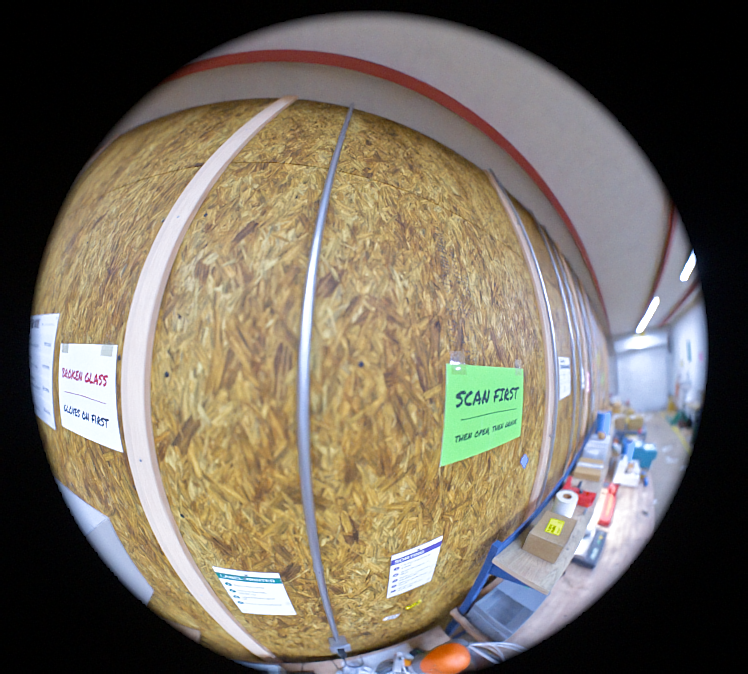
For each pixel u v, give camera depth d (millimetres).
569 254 1213
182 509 158
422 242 399
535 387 520
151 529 106
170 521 130
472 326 417
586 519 212
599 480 341
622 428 1116
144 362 168
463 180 575
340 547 245
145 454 142
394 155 442
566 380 690
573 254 1184
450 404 362
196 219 227
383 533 278
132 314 160
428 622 248
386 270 352
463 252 452
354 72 248
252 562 178
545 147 388
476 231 505
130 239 159
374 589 240
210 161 218
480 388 400
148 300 175
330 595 205
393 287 351
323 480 262
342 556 242
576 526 216
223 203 250
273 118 306
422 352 354
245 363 248
